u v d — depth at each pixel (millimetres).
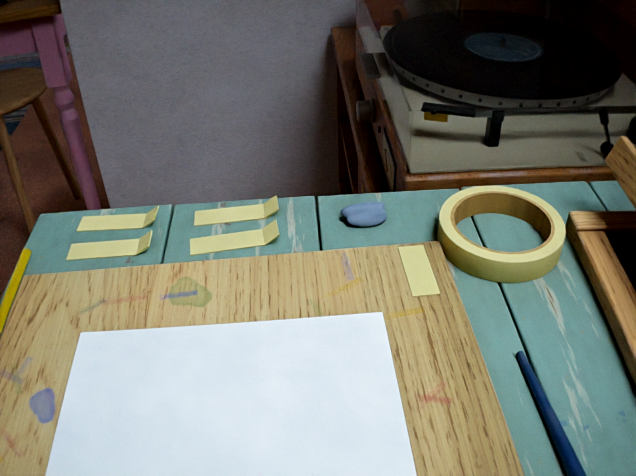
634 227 450
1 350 384
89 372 368
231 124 1294
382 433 330
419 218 497
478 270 435
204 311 409
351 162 1122
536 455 325
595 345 384
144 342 387
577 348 383
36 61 2963
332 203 516
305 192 1411
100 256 471
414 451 321
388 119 680
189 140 1310
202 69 1213
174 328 396
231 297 419
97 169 2099
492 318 408
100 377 365
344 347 380
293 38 1185
